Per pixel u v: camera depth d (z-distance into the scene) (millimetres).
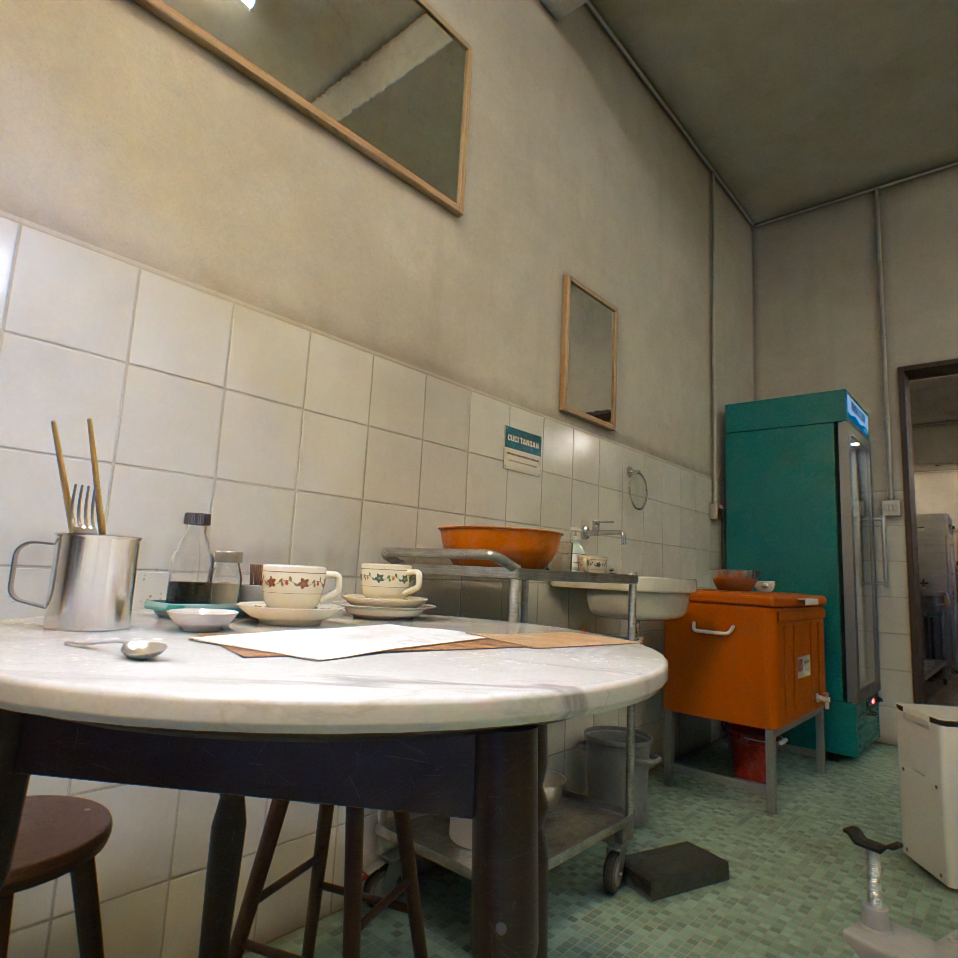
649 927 1511
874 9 2687
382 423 1710
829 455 3217
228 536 1361
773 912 1609
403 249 1816
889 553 3559
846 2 2662
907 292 3690
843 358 3865
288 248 1525
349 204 1675
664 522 3010
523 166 2301
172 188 1319
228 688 399
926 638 6023
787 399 3391
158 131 1304
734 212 4091
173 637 633
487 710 418
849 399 3263
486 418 2046
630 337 2868
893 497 3576
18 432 1086
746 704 2393
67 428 1143
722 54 2955
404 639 694
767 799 2317
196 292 1339
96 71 1220
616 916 1553
